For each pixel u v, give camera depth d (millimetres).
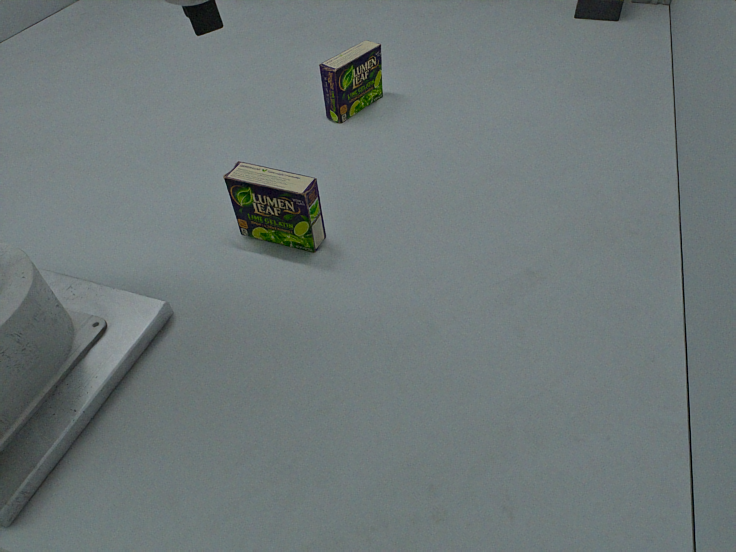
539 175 599
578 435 386
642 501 351
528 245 523
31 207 616
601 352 433
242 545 348
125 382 441
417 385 422
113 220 590
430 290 491
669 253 504
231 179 507
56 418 403
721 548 296
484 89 741
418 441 390
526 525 346
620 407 399
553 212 555
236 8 1012
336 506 361
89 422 417
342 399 418
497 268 505
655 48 796
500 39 848
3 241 577
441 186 596
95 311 476
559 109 693
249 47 885
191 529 357
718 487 316
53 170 667
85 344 444
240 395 426
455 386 420
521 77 758
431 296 485
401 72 791
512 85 744
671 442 378
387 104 728
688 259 479
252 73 818
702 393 375
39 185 646
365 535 347
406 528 349
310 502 364
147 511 367
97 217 595
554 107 697
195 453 394
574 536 339
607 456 374
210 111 745
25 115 771
